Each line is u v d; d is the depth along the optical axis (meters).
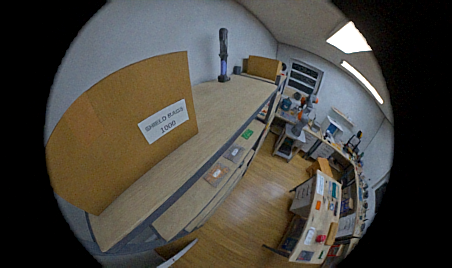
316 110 1.695
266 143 2.428
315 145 1.754
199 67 0.497
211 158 0.207
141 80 0.091
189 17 0.240
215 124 0.265
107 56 0.113
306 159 1.956
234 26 0.459
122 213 0.089
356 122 0.804
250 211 1.344
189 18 0.245
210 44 0.446
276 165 1.962
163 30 0.218
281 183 1.653
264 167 1.951
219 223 1.219
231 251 0.839
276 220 1.149
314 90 1.577
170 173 0.165
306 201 0.808
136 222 0.087
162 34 0.230
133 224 0.082
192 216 0.378
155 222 0.321
